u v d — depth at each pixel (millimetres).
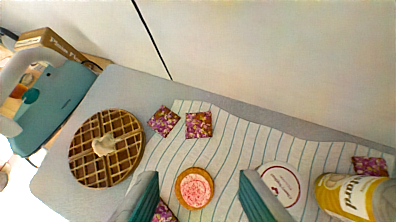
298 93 353
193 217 250
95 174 279
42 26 542
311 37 217
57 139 329
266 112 306
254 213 75
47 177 299
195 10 249
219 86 470
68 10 382
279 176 202
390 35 174
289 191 195
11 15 551
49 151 320
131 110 337
